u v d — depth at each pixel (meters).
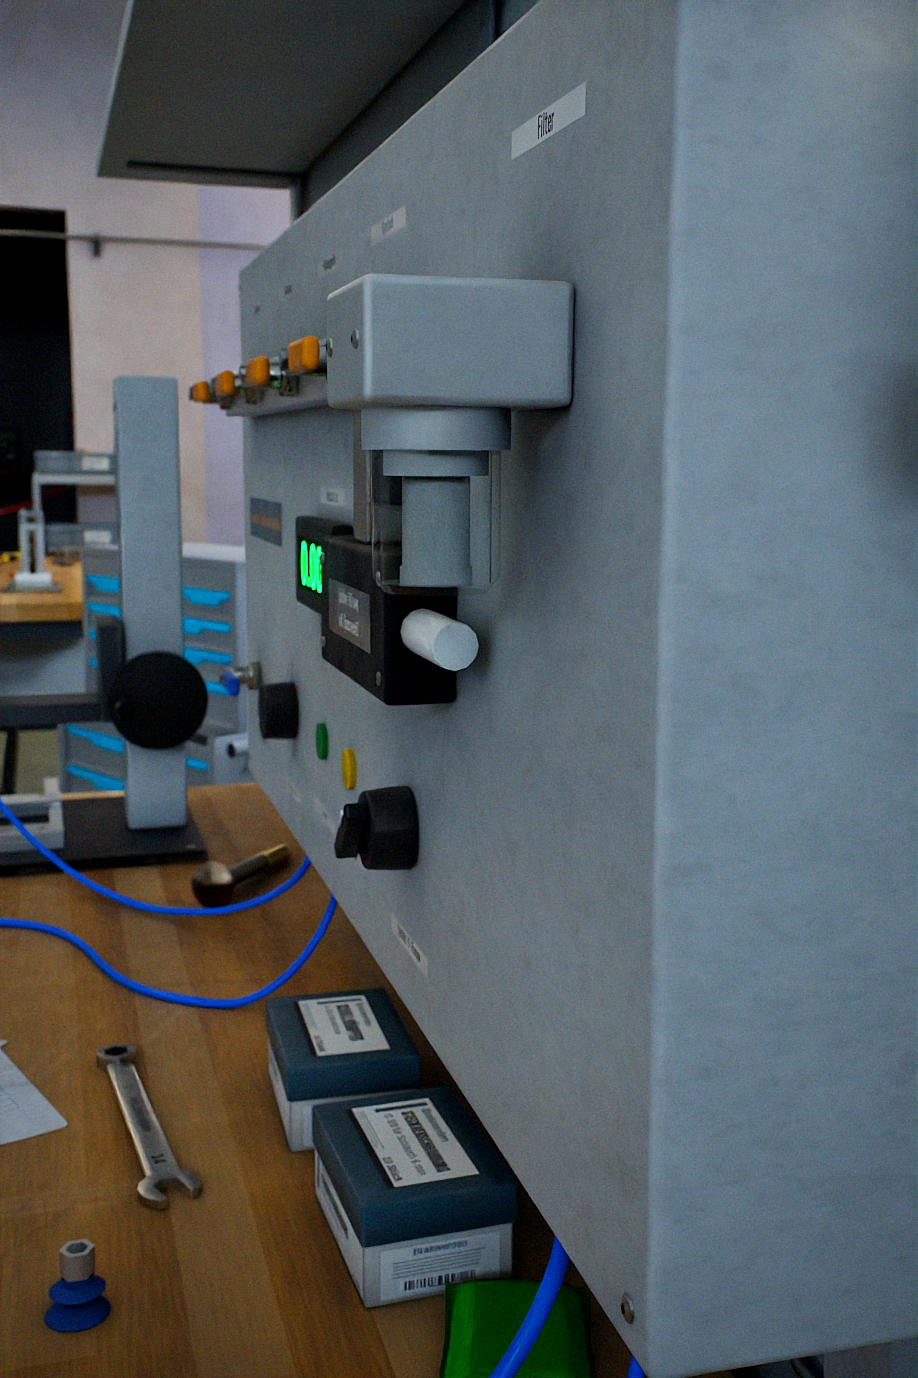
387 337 0.429
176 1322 0.692
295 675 0.968
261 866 1.381
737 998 0.410
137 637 1.498
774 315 0.387
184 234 8.399
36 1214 0.788
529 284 0.440
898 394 0.400
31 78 8.080
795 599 0.399
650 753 0.400
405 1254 0.704
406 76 1.209
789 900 0.411
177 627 1.508
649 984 0.407
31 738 6.746
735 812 0.403
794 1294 0.428
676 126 0.375
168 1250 0.752
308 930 1.245
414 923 0.669
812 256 0.388
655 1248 0.414
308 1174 0.828
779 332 0.388
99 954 1.186
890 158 0.390
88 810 1.608
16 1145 0.864
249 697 1.192
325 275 0.822
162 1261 0.742
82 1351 0.671
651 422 0.393
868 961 0.421
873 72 0.386
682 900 0.402
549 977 0.488
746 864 0.406
